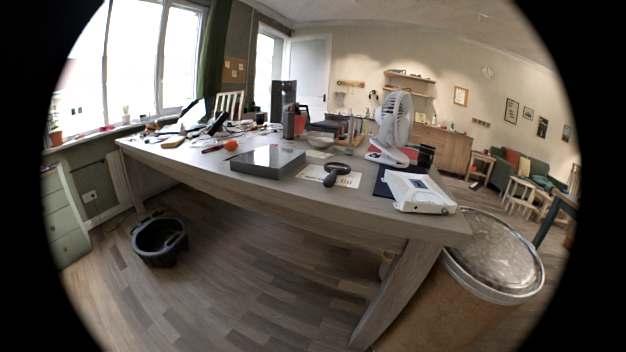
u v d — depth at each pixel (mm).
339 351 593
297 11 2562
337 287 960
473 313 247
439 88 2670
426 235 295
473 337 251
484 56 1984
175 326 566
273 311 787
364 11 2321
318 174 479
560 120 1421
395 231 319
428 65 2598
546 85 1411
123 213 1260
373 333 509
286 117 811
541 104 1618
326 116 3416
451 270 314
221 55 1948
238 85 2575
